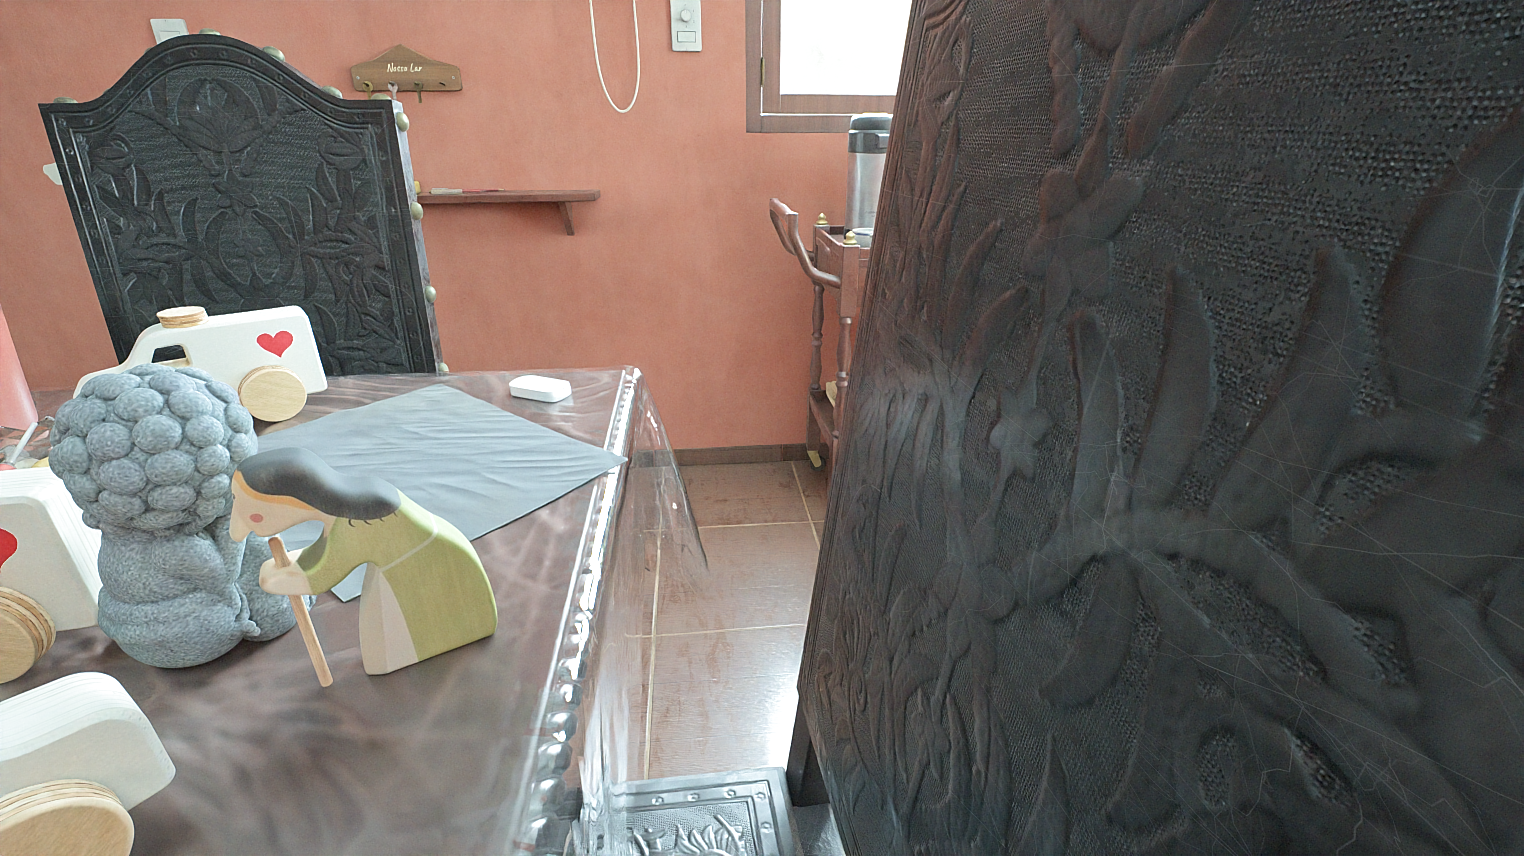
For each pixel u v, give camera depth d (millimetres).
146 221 863
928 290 341
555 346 1970
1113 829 204
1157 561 190
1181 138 185
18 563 308
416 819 255
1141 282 198
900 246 381
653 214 1842
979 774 280
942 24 339
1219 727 169
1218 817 168
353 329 933
